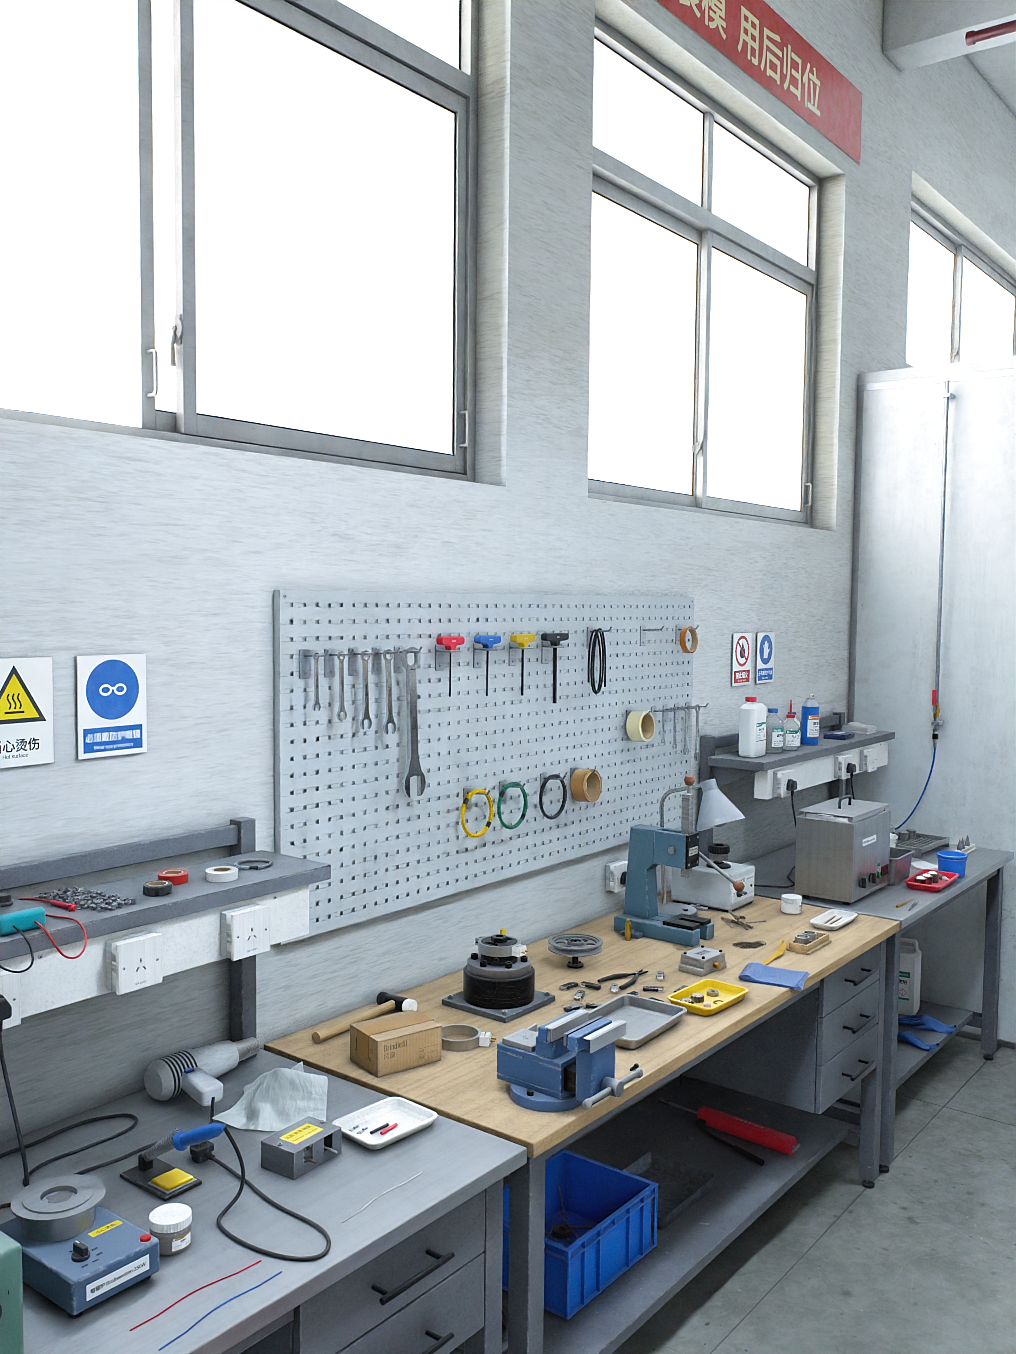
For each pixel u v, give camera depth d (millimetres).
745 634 4335
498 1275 2099
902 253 5449
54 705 2143
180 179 2447
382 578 2808
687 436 4263
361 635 2727
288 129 2679
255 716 2518
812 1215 3489
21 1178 1969
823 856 3835
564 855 3435
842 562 5057
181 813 2378
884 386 5020
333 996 2745
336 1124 2140
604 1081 2218
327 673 2643
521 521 3232
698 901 3763
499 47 3116
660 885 3940
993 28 4432
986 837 4844
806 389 4961
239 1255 1745
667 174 4034
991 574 4784
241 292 2595
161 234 2462
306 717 2603
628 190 3844
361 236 2877
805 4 4500
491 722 3131
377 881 2810
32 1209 1671
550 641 3273
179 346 2475
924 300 6186
